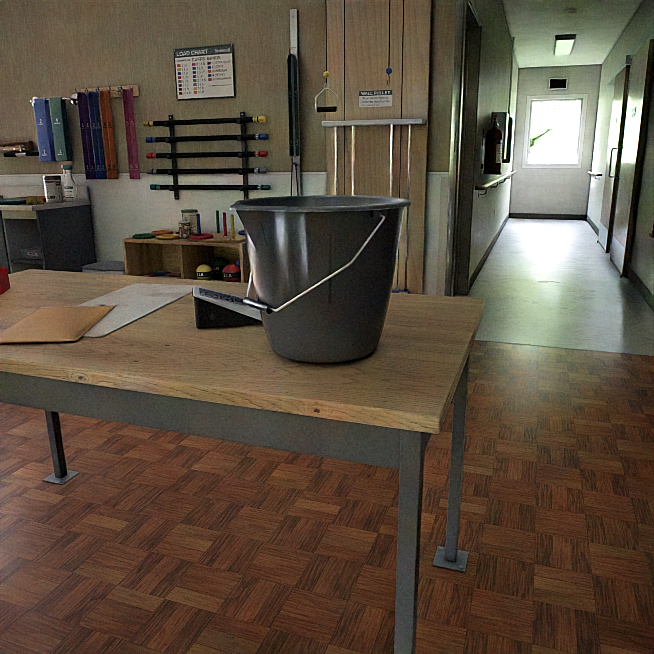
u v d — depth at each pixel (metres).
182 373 0.983
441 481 2.073
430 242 3.562
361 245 0.935
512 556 1.674
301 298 0.958
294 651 1.355
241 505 1.940
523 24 7.071
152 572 1.622
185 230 3.717
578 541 1.734
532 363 3.257
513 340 3.672
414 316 1.325
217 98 3.783
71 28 4.014
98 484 2.071
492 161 5.106
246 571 1.625
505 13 6.532
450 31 3.227
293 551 1.708
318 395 0.886
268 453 2.285
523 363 3.258
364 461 0.909
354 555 1.688
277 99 3.657
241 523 1.843
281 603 1.505
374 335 1.034
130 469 2.172
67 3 3.974
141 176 4.122
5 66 4.280
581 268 6.048
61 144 4.177
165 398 1.009
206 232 4.063
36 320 1.273
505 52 7.076
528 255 6.883
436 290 3.626
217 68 3.726
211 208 4.002
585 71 10.142
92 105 4.047
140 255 3.977
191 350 1.102
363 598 1.520
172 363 1.032
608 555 1.670
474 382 2.989
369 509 1.912
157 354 1.081
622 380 2.992
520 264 6.302
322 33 3.461
